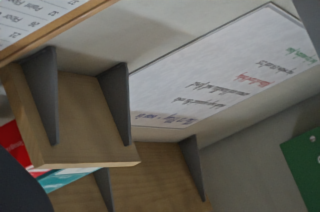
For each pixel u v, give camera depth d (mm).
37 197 89
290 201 3193
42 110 1452
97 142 1614
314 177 3009
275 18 1847
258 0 1679
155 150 2746
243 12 1720
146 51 1721
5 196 83
